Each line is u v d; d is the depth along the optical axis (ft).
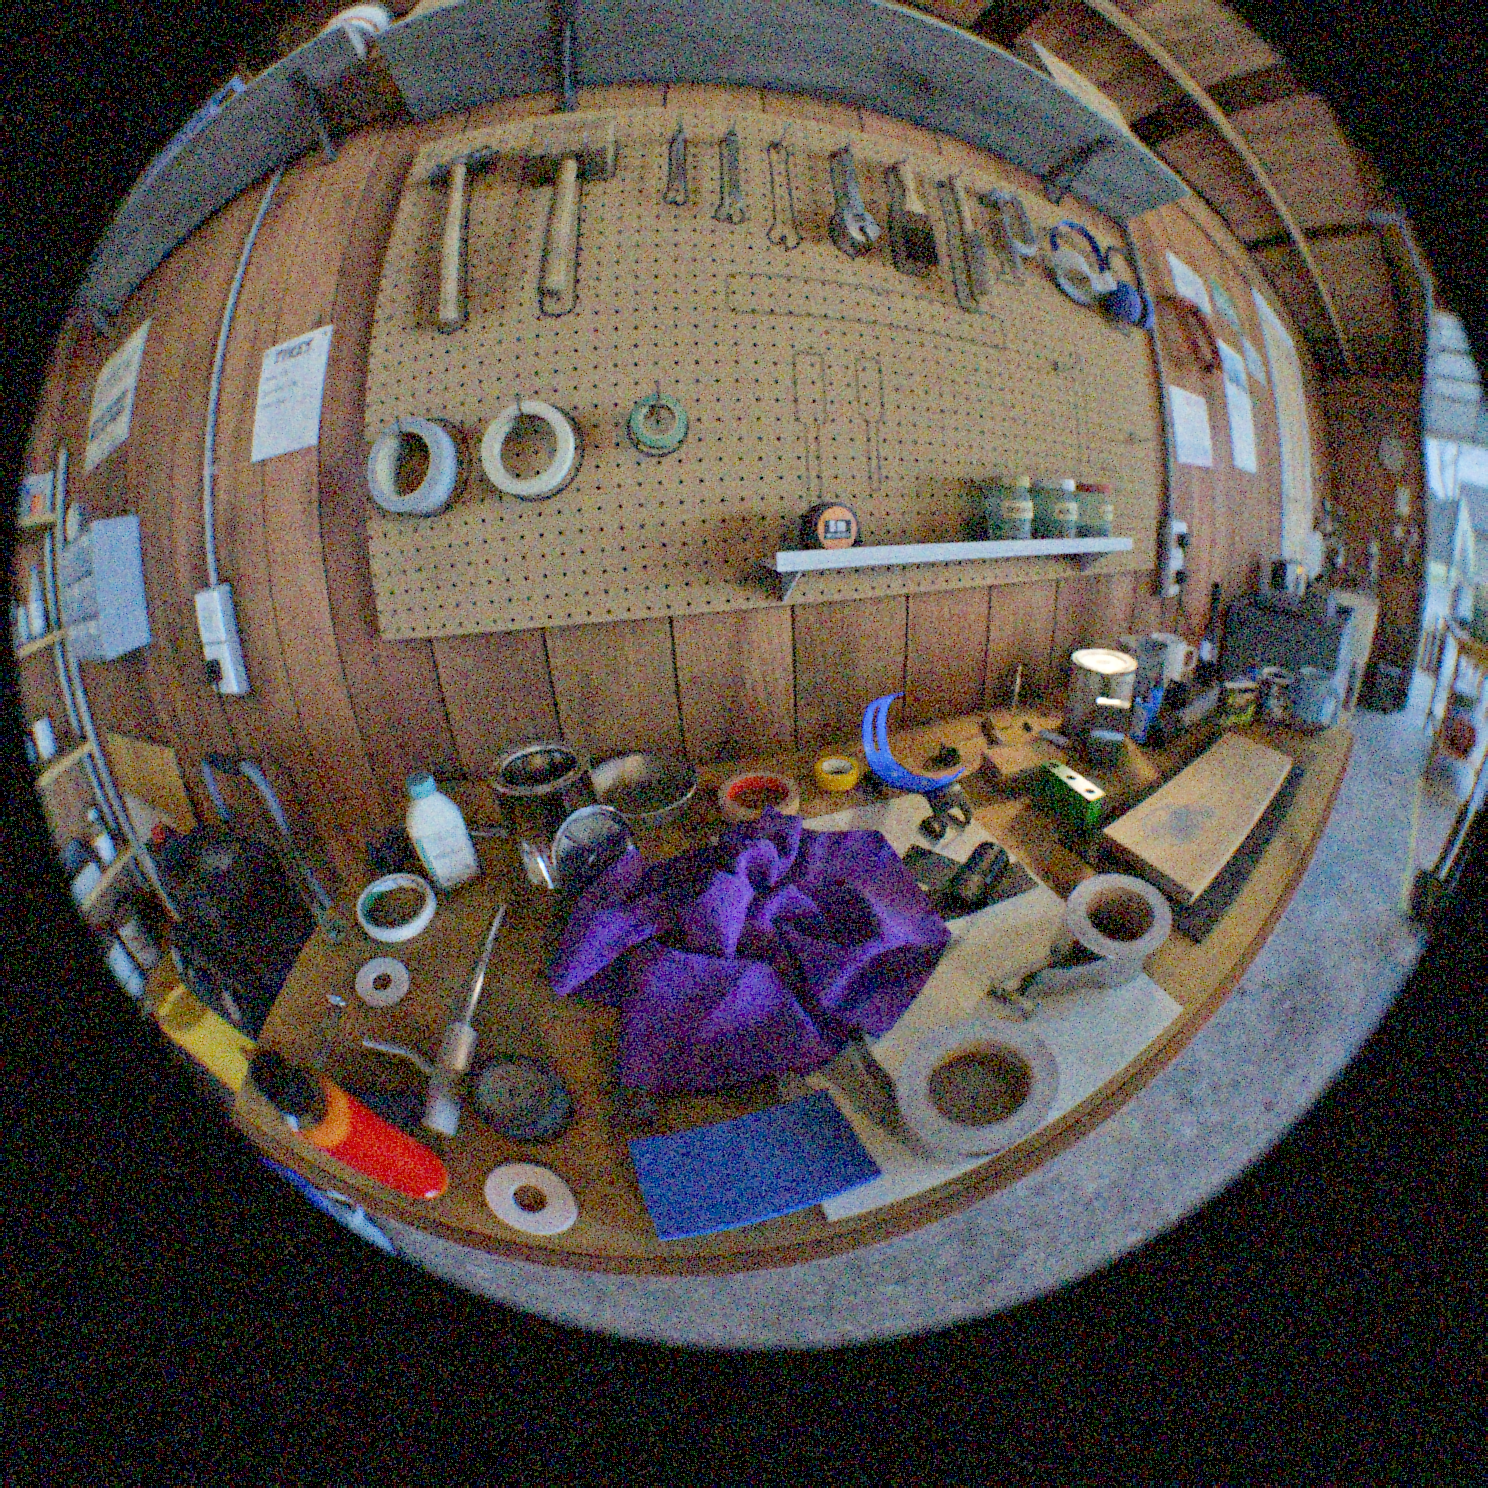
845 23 0.978
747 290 1.716
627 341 1.648
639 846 1.510
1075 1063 0.482
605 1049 0.688
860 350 1.873
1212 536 3.001
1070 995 0.682
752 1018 0.789
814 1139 0.428
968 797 1.672
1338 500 5.074
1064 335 2.126
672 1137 0.432
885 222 1.781
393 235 1.238
